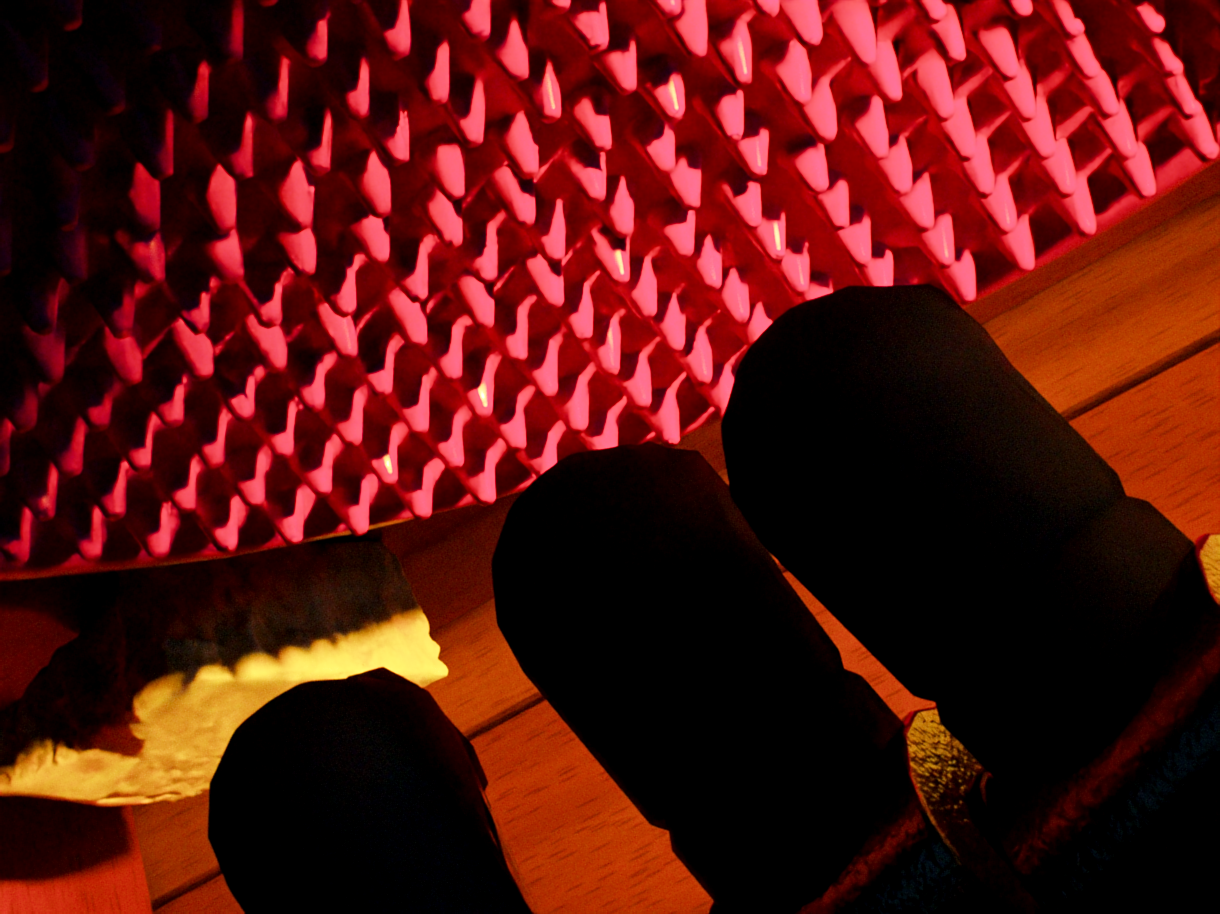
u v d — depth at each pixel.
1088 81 0.301
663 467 0.123
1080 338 0.429
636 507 0.121
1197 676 0.098
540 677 0.123
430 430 0.322
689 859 0.121
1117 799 0.100
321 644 0.411
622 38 0.271
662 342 0.327
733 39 0.276
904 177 0.303
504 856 0.125
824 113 0.290
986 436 0.104
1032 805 0.104
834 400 0.105
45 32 0.239
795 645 0.119
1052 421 0.106
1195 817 0.095
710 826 0.118
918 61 0.294
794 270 0.315
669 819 0.121
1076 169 0.319
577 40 0.272
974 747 0.106
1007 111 0.307
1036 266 0.335
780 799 0.116
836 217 0.306
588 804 0.458
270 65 0.255
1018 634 0.102
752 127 0.293
